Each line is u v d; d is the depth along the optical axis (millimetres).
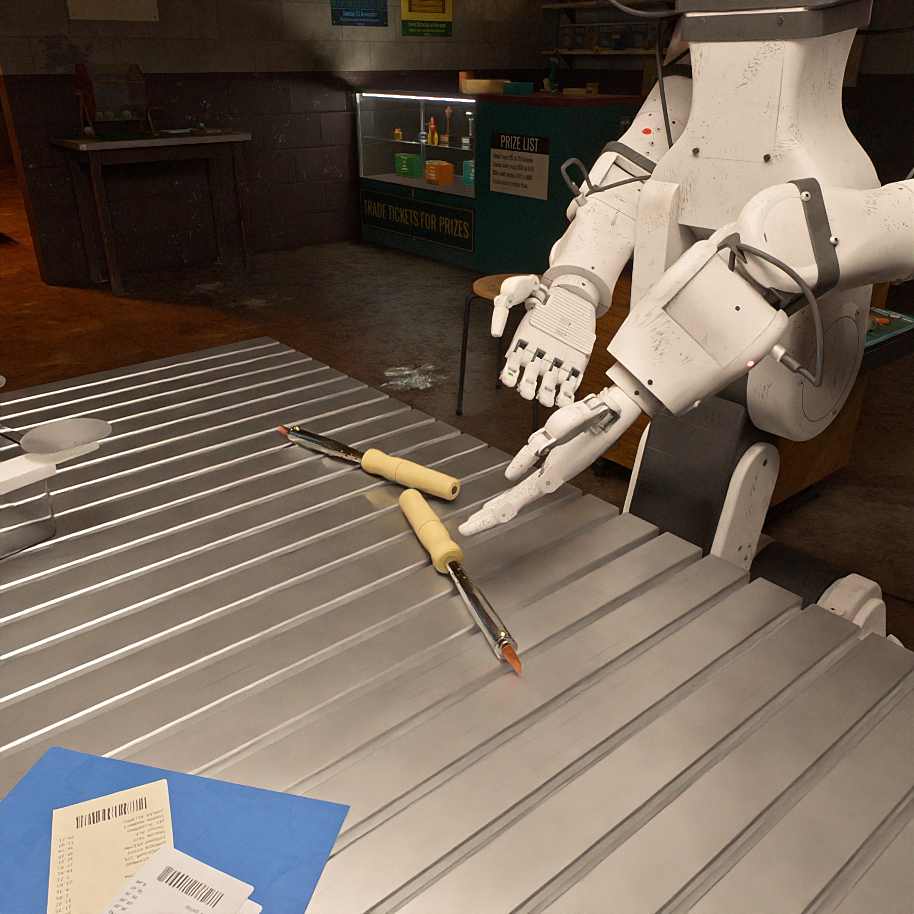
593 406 618
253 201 5109
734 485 853
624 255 863
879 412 2924
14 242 5560
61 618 676
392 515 828
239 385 1153
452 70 5710
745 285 628
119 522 820
